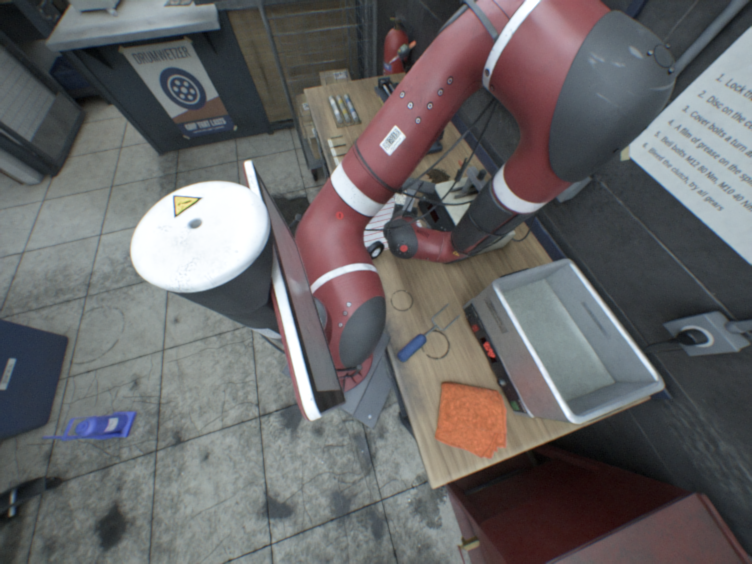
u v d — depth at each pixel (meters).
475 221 0.434
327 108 1.269
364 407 1.440
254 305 0.173
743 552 0.507
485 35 0.251
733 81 0.420
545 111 0.245
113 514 1.236
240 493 1.274
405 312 0.780
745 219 0.448
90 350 1.597
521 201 0.339
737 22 0.401
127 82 1.920
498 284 0.577
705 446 0.597
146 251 0.132
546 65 0.229
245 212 0.144
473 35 0.255
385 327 0.759
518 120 0.283
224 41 1.884
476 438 0.609
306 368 0.158
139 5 1.757
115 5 1.719
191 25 1.616
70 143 2.461
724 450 0.564
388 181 0.368
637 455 0.772
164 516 1.233
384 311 0.396
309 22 1.965
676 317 0.586
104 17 1.668
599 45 0.204
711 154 0.466
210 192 0.151
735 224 0.461
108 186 2.251
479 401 0.638
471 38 0.257
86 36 1.541
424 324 0.763
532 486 0.846
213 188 0.153
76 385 1.504
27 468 1.319
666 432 0.673
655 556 0.514
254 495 1.271
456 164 1.081
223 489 1.282
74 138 2.561
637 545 0.522
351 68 2.159
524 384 0.562
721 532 0.530
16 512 1.238
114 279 1.827
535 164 0.288
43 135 2.244
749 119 0.415
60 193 2.214
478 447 0.603
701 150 0.477
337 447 1.363
